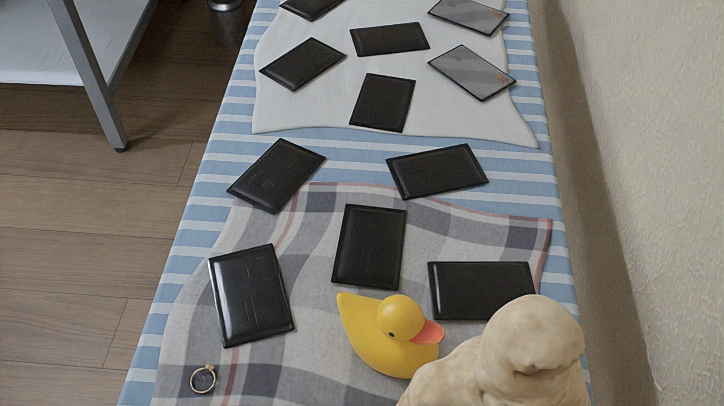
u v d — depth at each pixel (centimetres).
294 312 51.1
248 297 51.4
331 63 72.1
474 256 54.9
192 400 46.1
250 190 59.1
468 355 30.9
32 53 178.6
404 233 56.5
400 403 32.6
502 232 56.6
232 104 67.9
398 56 73.6
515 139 64.5
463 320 50.7
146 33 224.9
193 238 56.0
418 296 52.2
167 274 53.5
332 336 49.7
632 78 63.6
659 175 55.6
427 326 43.9
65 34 152.8
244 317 50.2
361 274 53.0
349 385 47.0
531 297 24.3
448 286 52.1
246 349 48.9
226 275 52.8
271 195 58.7
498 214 57.9
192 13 233.4
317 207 58.3
